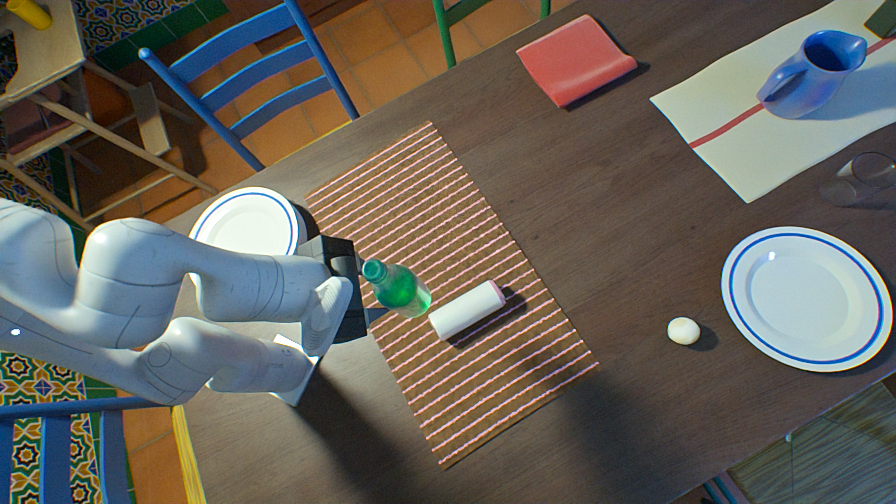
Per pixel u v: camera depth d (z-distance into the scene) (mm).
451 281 865
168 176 1782
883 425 918
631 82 961
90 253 312
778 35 942
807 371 717
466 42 2040
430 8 2152
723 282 769
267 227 927
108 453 978
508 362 794
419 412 789
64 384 1525
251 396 854
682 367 749
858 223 784
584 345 784
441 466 753
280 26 1093
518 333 810
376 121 1037
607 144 919
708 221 829
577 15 1050
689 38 977
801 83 791
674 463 703
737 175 850
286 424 824
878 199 793
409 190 953
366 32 2166
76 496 1370
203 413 858
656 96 938
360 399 818
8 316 409
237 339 653
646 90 948
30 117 1527
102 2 2070
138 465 1597
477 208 912
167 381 542
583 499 706
